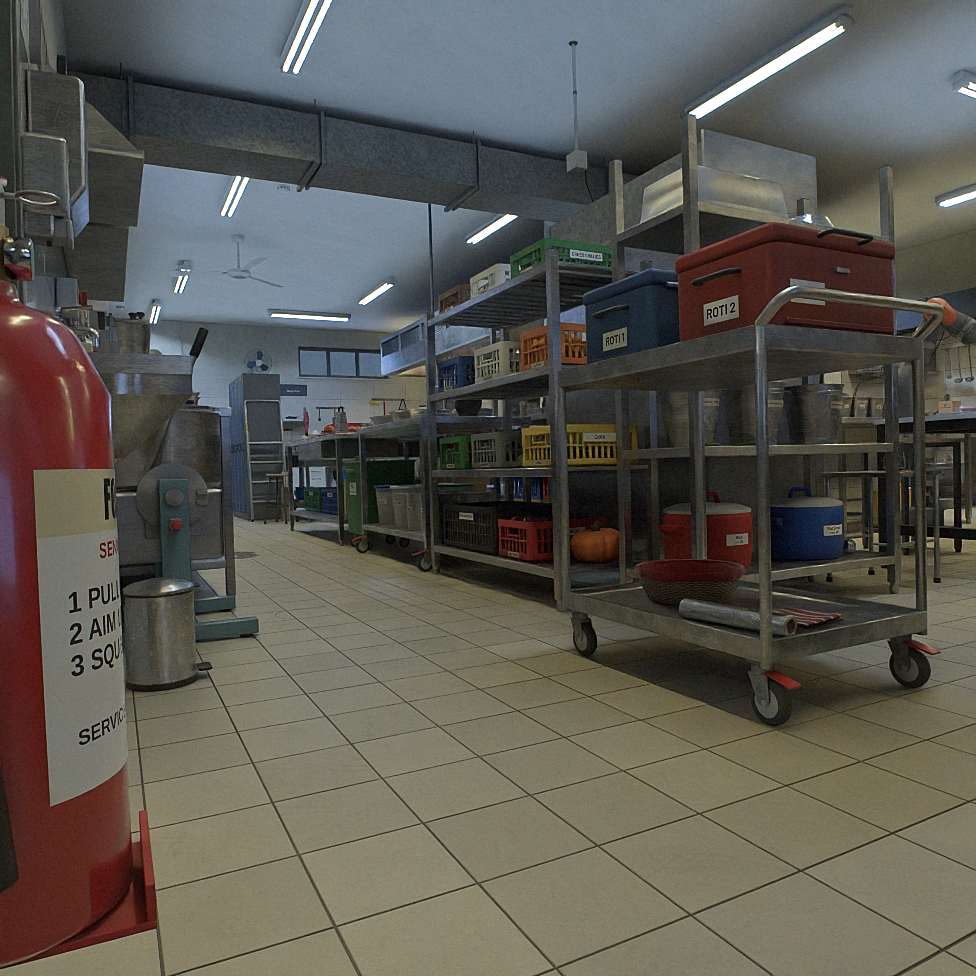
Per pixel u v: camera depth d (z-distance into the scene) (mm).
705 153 3212
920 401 1768
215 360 11821
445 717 1691
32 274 481
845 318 1668
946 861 1017
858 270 1687
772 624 1649
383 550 5254
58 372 446
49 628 435
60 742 439
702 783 1301
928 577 3397
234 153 4654
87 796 454
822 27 4031
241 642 2501
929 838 1081
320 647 2401
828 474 3341
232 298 10182
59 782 438
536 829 1155
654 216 2777
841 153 5859
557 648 2301
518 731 1588
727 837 1110
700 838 1109
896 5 3914
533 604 3044
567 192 5711
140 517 2518
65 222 1706
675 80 4674
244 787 1338
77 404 454
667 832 1131
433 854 1087
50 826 433
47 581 434
